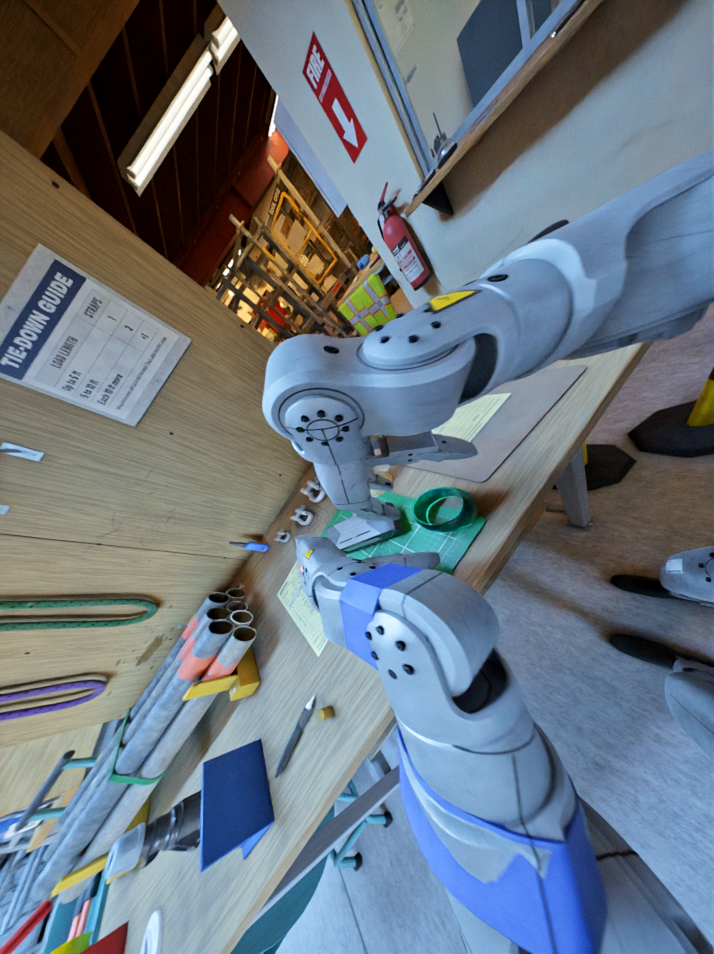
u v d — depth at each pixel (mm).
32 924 452
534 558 894
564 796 75
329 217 3566
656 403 852
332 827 596
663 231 86
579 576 784
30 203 341
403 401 95
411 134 1009
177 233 2481
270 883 259
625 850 81
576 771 617
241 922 258
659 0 625
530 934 60
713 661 551
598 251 82
